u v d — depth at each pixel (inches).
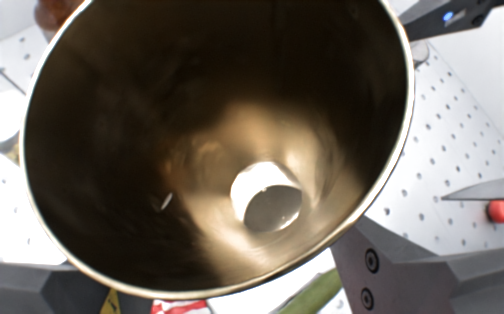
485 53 19.83
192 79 4.59
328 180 4.38
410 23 4.29
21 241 11.59
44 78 2.45
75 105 2.94
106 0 2.74
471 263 2.00
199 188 6.08
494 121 22.31
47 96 2.52
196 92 4.86
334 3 2.72
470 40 20.38
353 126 3.30
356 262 3.68
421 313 2.32
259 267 2.13
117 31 3.12
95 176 3.07
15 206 12.15
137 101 3.98
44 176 2.25
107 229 2.59
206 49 4.18
